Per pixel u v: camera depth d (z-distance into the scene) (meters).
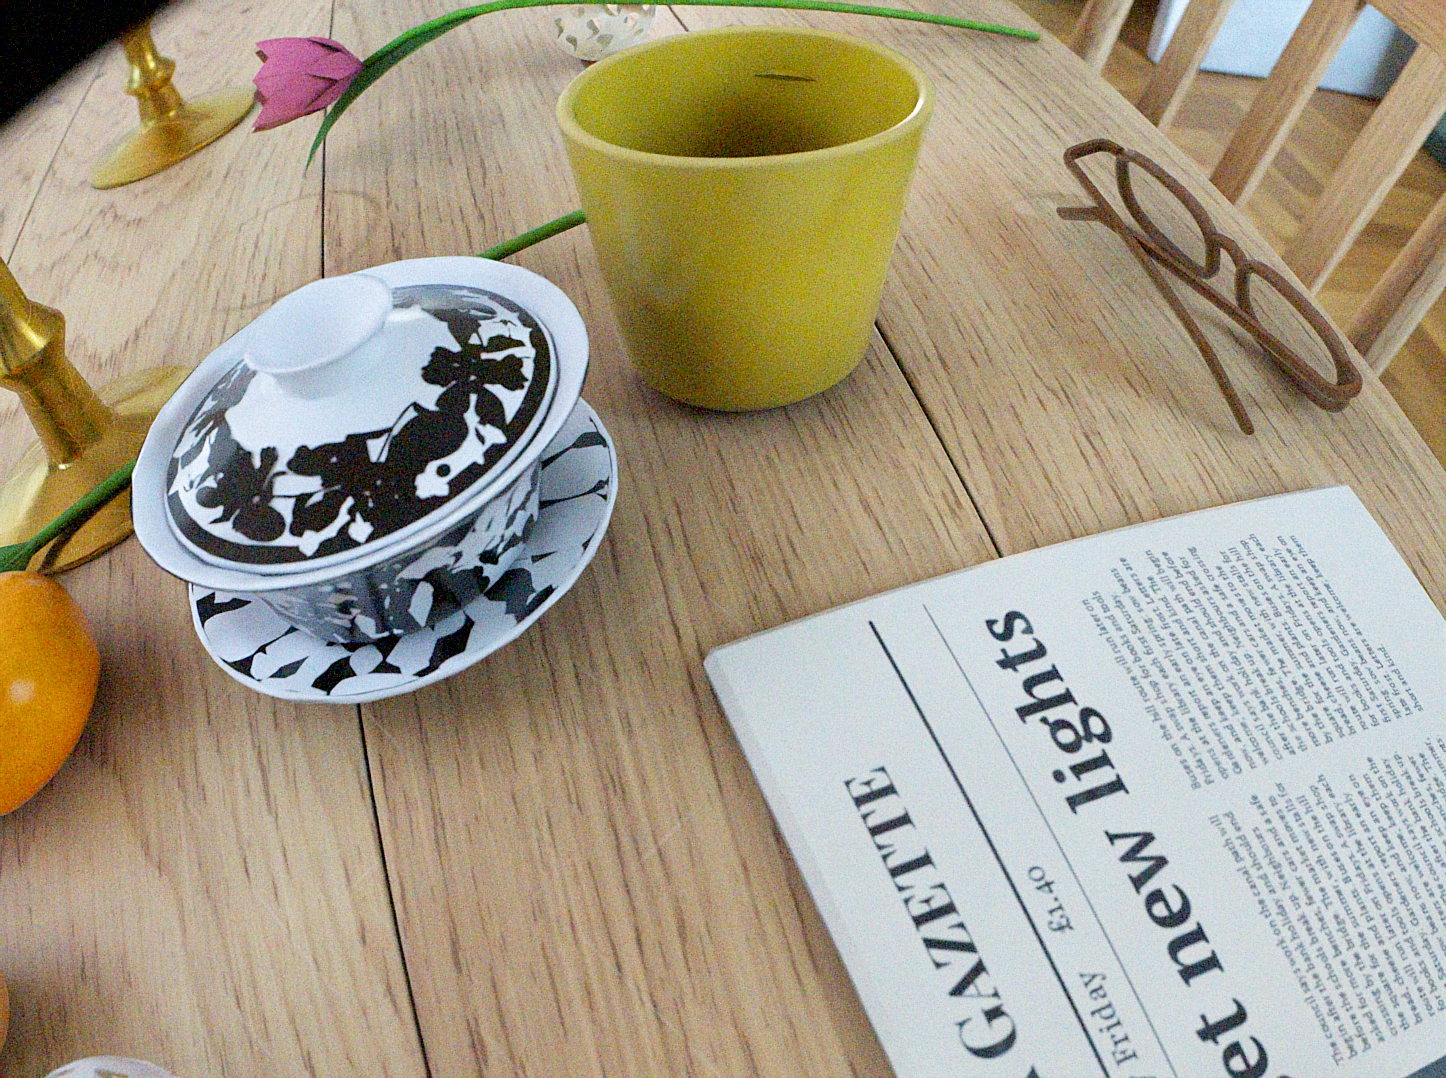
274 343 0.176
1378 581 0.269
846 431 0.278
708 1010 0.243
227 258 0.291
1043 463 0.280
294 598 0.207
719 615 0.263
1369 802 0.254
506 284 0.209
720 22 0.337
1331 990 0.243
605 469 0.243
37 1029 0.232
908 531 0.272
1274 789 0.253
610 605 0.262
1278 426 0.291
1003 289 0.296
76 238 0.298
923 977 0.238
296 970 0.239
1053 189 0.312
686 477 0.272
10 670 0.205
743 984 0.245
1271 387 0.295
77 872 0.241
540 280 0.206
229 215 0.298
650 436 0.275
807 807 0.244
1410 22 0.336
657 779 0.253
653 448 0.274
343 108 0.272
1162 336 0.296
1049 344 0.291
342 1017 0.238
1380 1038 0.242
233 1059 0.234
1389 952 0.246
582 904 0.246
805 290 0.224
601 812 0.251
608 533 0.267
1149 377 0.291
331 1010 0.238
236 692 0.253
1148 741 0.253
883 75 0.200
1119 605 0.260
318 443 0.184
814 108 0.220
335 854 0.245
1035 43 0.344
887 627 0.255
